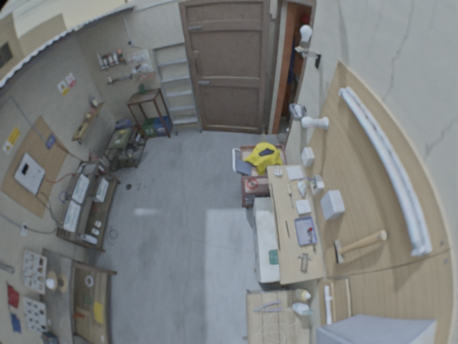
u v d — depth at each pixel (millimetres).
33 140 1003
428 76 201
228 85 2141
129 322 1375
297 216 1059
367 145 508
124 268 1753
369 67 424
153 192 2337
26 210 894
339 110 662
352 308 505
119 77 2059
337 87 641
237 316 1509
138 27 1481
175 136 2914
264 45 1606
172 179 2445
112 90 2223
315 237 969
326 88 769
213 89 2256
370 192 504
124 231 2020
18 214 764
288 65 1820
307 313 760
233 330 1419
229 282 1720
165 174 2495
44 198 1191
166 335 1346
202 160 2610
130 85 2227
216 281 1726
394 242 366
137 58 1796
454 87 131
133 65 1927
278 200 1123
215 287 1690
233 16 1367
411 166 315
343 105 624
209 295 1640
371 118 449
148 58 1889
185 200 2265
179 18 1503
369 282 447
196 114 2624
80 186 1569
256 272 1692
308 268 884
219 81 2101
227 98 2365
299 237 983
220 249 1924
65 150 1567
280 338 854
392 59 307
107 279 1498
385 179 426
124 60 1799
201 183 2398
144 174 2507
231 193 2307
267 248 1416
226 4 1246
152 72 2117
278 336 864
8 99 492
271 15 1310
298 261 911
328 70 708
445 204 205
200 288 1681
